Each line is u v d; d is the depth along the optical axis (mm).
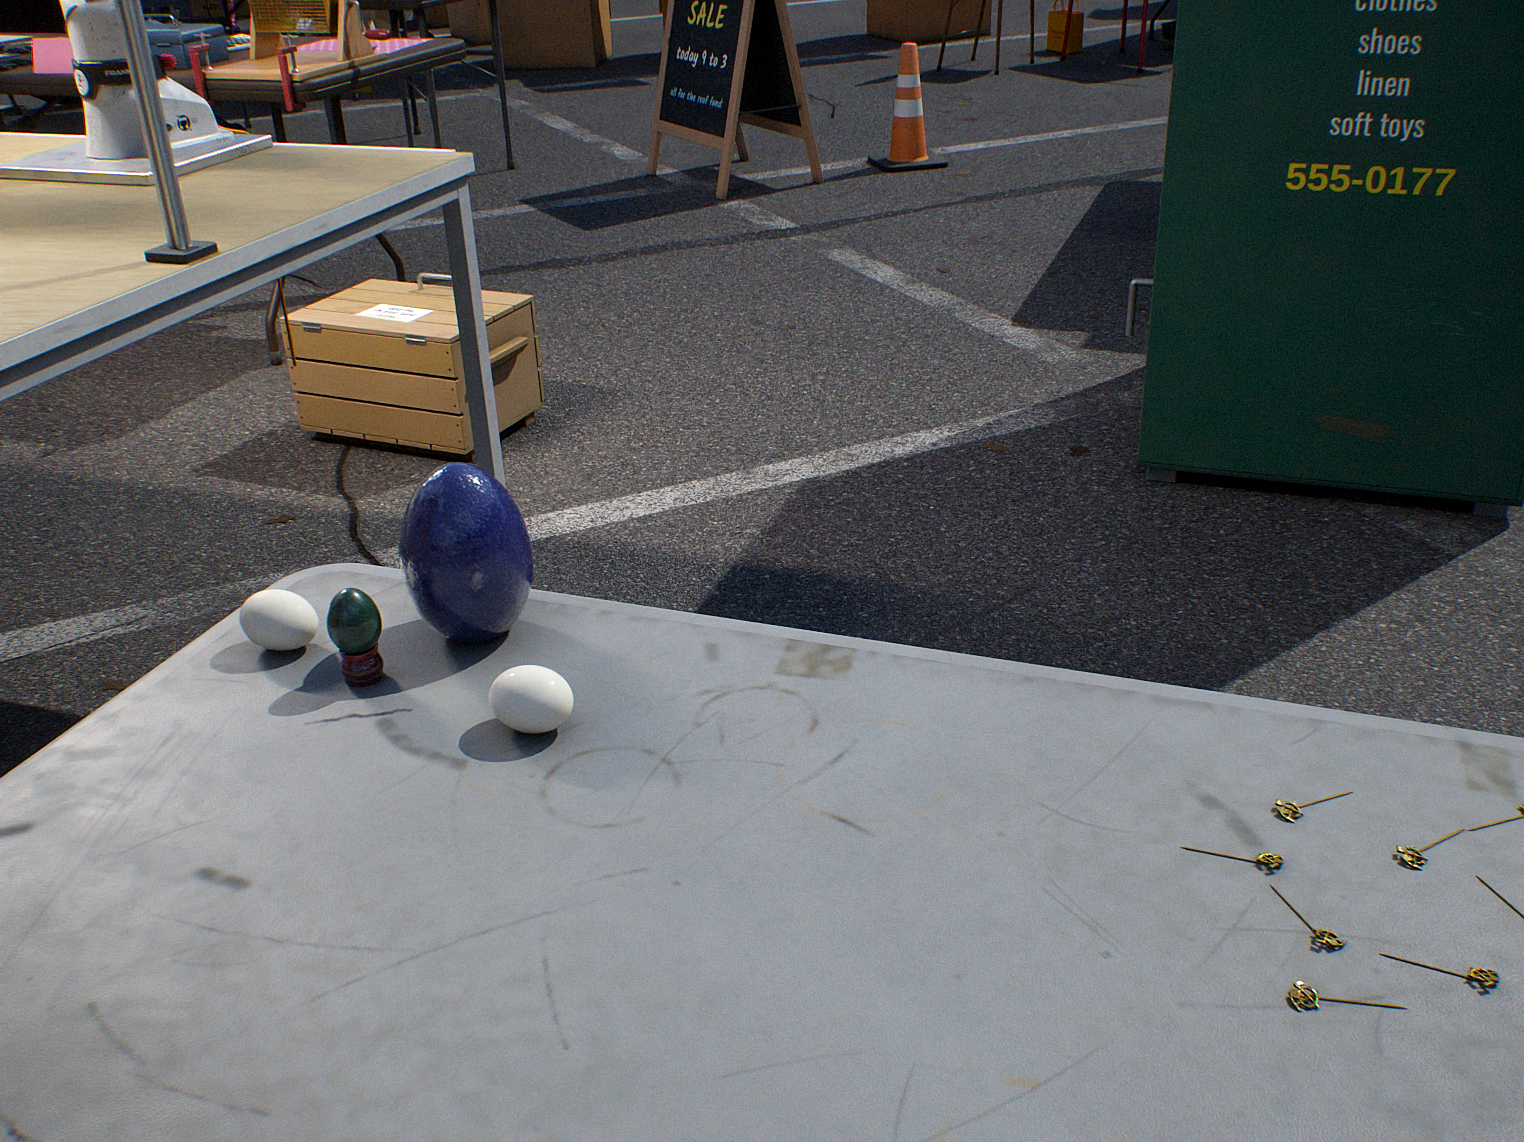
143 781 880
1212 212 2734
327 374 3273
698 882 778
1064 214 5060
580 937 742
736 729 908
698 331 4032
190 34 3664
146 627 2613
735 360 3803
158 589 2745
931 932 736
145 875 799
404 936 748
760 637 1010
